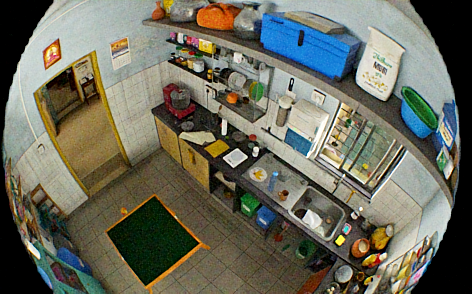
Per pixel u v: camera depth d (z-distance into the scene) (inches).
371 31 35.44
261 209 100.88
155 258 71.59
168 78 117.00
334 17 48.31
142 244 74.87
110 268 83.46
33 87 50.02
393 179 59.48
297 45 46.55
